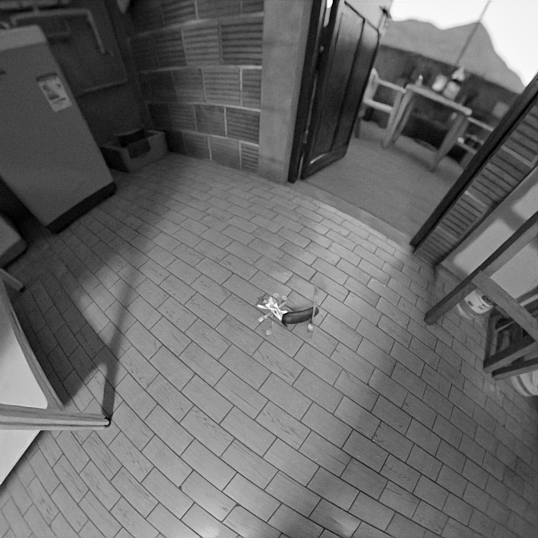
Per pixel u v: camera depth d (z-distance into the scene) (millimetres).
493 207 559
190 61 693
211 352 700
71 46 556
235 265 859
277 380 676
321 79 641
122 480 506
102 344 682
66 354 652
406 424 630
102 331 703
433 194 1414
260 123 882
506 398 678
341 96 840
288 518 502
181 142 1260
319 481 552
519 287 664
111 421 577
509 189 475
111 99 941
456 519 482
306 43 496
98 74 763
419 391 681
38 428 314
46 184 709
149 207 1028
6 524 367
